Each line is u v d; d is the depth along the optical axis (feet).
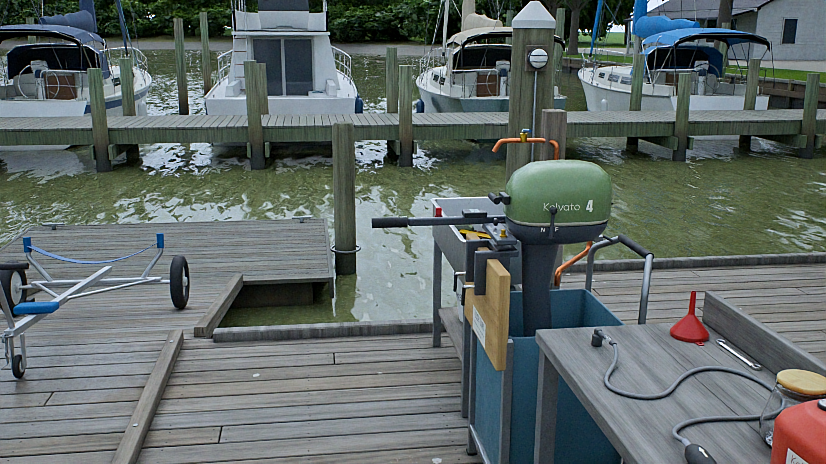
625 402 6.094
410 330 14.325
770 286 17.072
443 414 11.307
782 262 18.739
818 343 13.953
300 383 12.278
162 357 12.669
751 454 5.351
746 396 6.204
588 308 9.676
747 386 6.379
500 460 8.458
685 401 6.115
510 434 8.499
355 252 25.791
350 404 11.591
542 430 7.651
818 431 4.515
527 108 17.276
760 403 6.087
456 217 9.017
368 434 10.734
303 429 10.864
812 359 6.119
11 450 10.285
